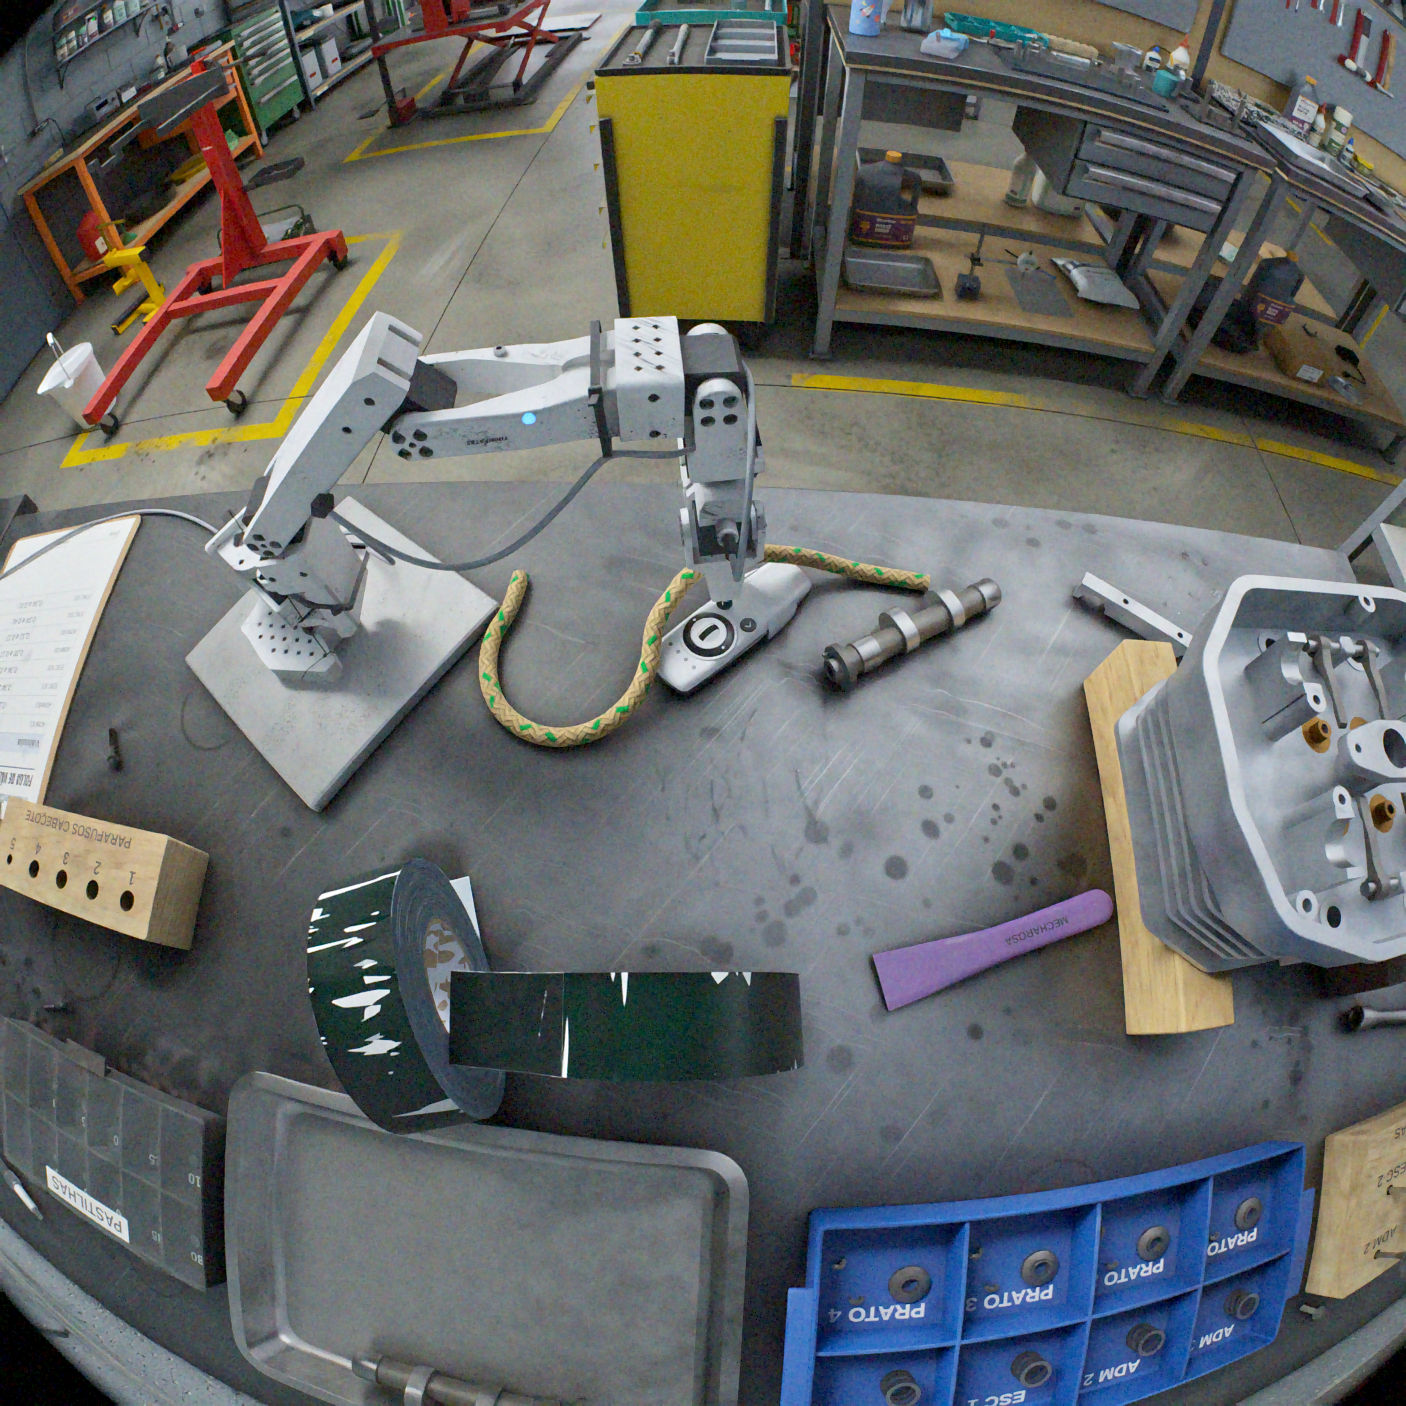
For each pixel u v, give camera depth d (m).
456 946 0.324
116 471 1.789
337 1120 0.311
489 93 3.221
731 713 0.430
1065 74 1.140
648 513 0.502
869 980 0.358
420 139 2.895
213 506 0.515
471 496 0.511
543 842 0.392
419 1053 0.233
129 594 0.474
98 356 2.152
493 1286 0.274
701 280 1.687
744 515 0.296
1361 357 1.896
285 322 2.100
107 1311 0.208
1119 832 0.379
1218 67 1.272
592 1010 0.240
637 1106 0.327
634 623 0.459
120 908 0.317
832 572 0.463
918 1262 0.283
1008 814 0.401
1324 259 2.705
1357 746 0.242
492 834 0.393
